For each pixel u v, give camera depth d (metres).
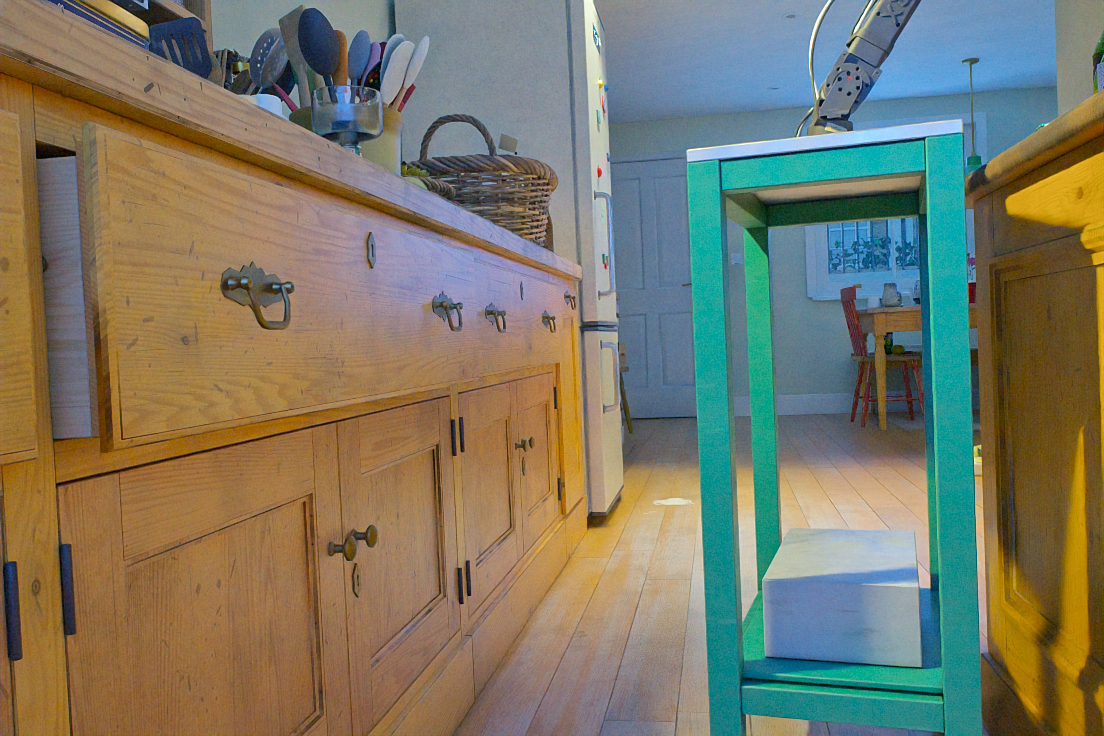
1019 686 1.352
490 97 3.223
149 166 0.701
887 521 3.094
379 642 1.300
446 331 1.453
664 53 5.594
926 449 1.474
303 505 1.081
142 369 0.683
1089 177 1.030
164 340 0.711
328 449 1.132
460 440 1.703
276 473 0.998
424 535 1.513
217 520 0.879
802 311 7.145
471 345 1.597
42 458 0.655
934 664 1.159
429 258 1.381
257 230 0.863
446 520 1.601
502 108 3.217
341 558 1.158
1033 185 1.210
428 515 1.538
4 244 0.593
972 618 1.054
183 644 0.833
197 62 1.524
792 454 4.876
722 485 1.143
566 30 3.172
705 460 1.149
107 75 0.697
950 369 1.051
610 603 2.280
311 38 1.460
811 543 1.395
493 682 1.782
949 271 1.047
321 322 0.995
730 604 1.146
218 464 0.884
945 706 1.067
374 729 1.242
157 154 0.712
